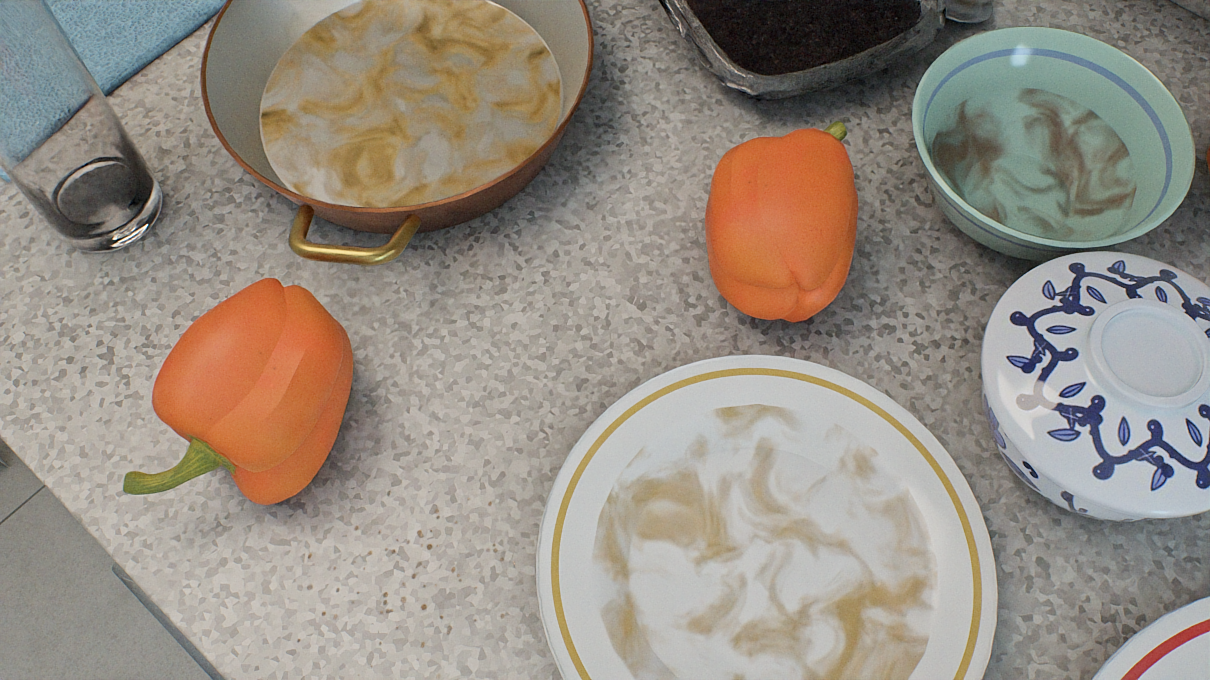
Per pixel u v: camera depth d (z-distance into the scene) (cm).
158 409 44.1
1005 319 46.0
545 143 52.7
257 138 57.8
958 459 49.7
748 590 46.4
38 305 54.0
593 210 56.4
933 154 54.3
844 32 58.9
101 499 49.2
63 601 137.5
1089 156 55.6
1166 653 43.5
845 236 49.2
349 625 46.4
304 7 61.2
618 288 54.1
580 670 43.4
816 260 47.6
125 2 63.0
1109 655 45.5
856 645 45.2
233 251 55.4
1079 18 62.4
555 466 49.7
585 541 46.1
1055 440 43.1
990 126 56.7
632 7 63.1
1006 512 48.4
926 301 53.6
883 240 55.3
